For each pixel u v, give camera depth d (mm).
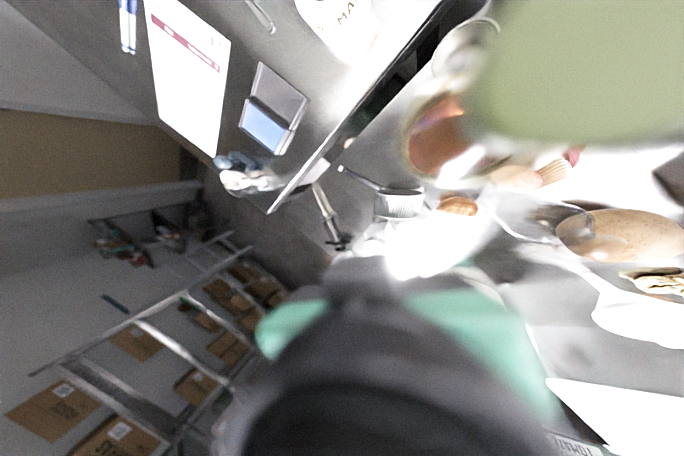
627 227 178
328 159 1003
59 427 1109
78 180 1271
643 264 231
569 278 278
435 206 299
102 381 1411
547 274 288
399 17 194
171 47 329
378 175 309
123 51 383
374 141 279
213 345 1747
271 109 317
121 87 456
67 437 1280
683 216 193
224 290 2081
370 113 785
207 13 271
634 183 194
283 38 249
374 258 64
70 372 1197
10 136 891
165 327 1903
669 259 218
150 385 1621
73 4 365
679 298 236
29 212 1180
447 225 310
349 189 350
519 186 208
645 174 187
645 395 217
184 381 1495
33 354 1396
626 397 226
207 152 464
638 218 176
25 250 1418
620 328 212
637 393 221
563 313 316
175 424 1571
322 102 277
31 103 781
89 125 1036
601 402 248
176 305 2064
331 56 239
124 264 2023
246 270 2398
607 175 199
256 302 2157
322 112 286
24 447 1184
